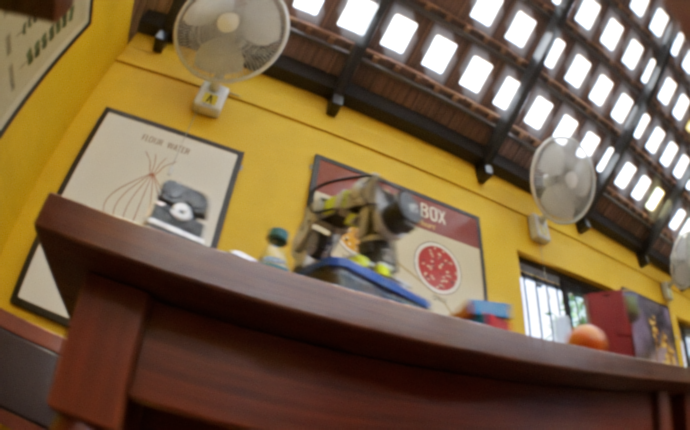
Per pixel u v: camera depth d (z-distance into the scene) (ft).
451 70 7.954
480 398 1.329
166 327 1.060
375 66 7.642
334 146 7.239
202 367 1.046
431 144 8.384
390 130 8.096
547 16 7.319
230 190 5.855
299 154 6.824
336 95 7.464
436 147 8.432
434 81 8.007
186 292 1.023
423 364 1.291
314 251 2.968
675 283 9.624
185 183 5.625
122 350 0.942
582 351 1.390
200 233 1.419
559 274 8.376
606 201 9.600
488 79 8.044
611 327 1.920
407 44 7.672
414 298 1.755
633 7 7.384
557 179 7.621
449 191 7.879
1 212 3.842
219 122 6.507
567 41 7.715
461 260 6.978
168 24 6.634
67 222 0.898
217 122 6.491
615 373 1.415
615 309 1.967
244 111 6.839
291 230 6.022
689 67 8.073
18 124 3.684
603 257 9.323
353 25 7.478
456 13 7.444
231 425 1.004
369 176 2.490
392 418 1.176
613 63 7.940
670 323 9.485
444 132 8.312
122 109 5.877
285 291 1.055
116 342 0.945
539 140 8.722
